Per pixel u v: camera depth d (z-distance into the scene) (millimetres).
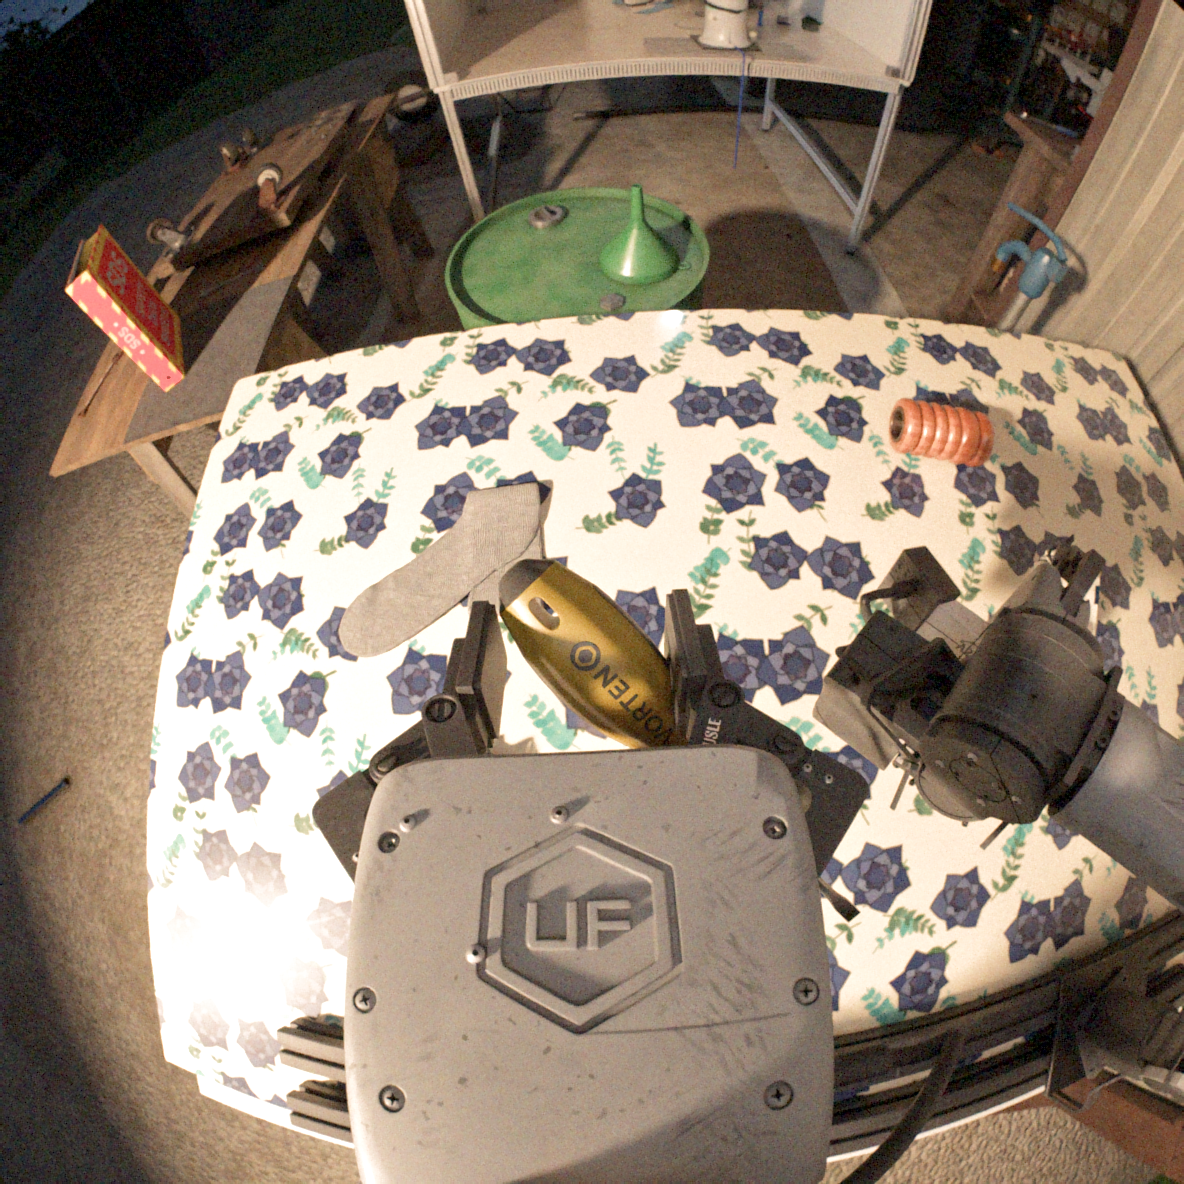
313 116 1230
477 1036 74
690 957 83
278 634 521
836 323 595
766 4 1391
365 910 94
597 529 526
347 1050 73
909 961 363
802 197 1931
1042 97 1725
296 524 564
